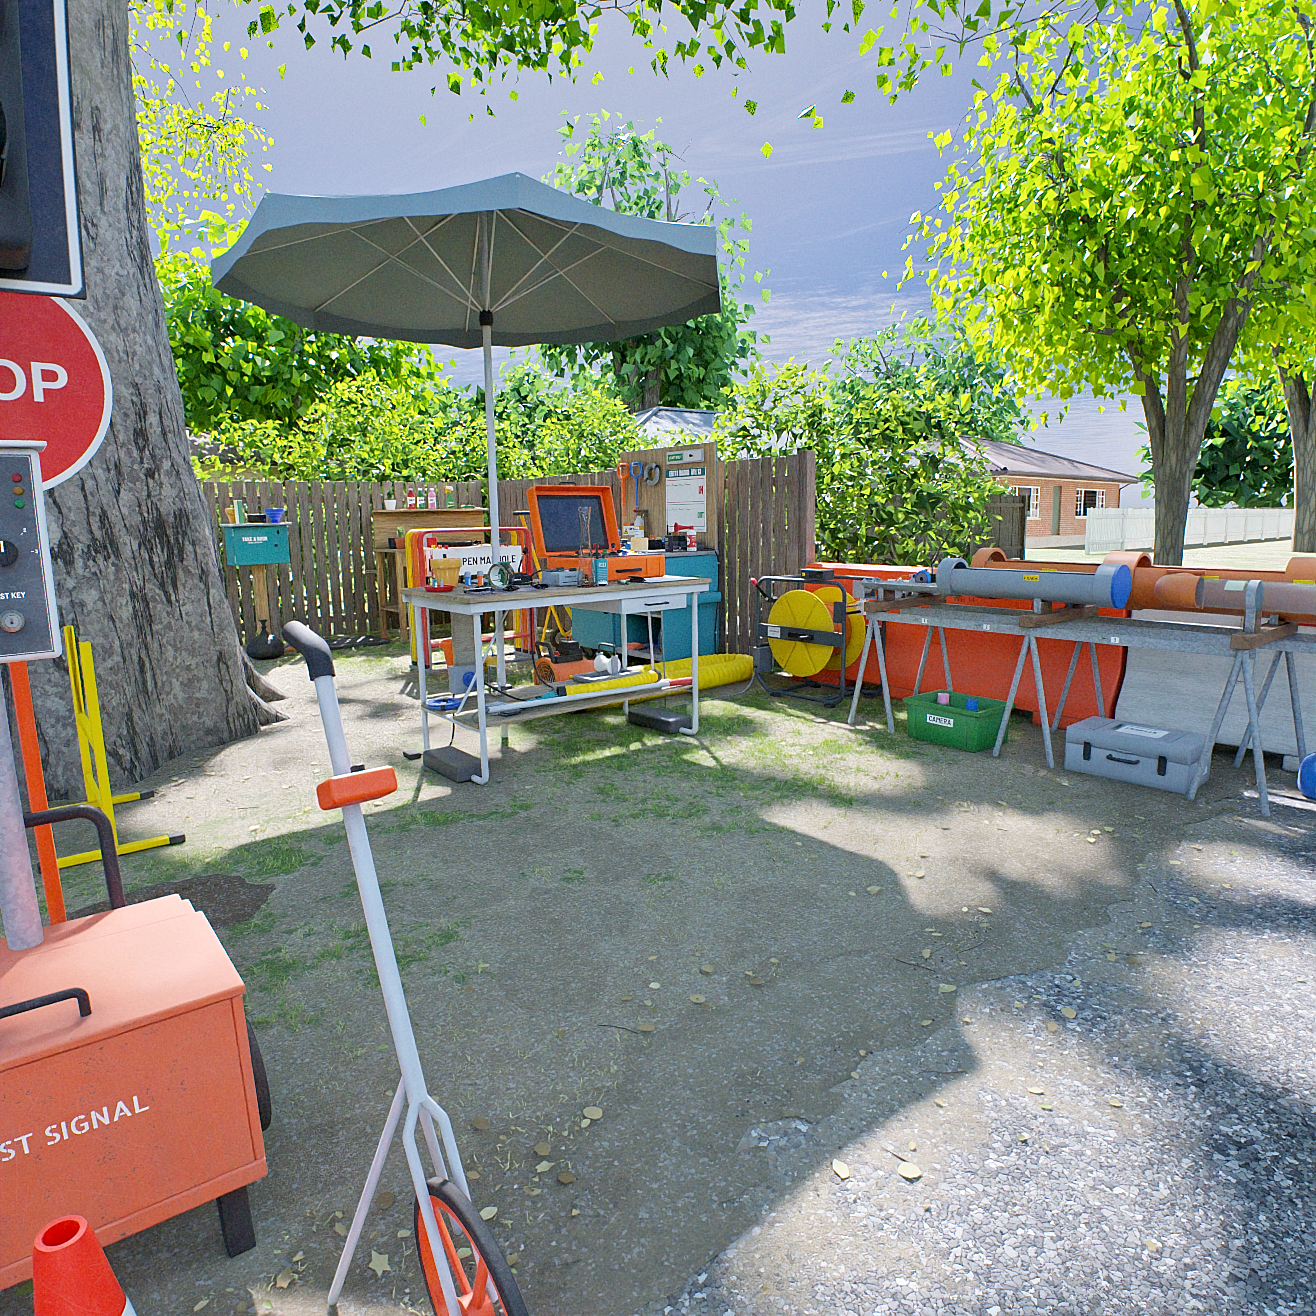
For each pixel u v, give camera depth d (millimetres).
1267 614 3139
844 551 5978
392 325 4680
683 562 5730
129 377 3841
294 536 7498
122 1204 1074
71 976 1160
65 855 2740
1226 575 3202
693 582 3965
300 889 2486
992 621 3965
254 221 2942
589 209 2915
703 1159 1403
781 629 4973
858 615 4934
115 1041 1052
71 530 3437
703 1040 1738
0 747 1196
